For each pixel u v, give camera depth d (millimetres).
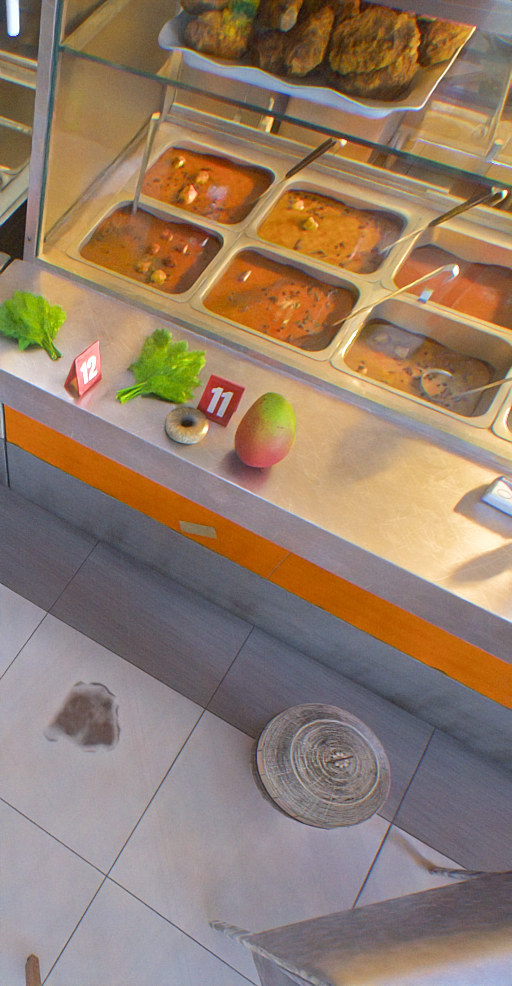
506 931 929
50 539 2021
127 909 1592
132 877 1620
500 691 1414
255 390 1153
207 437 1120
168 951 1550
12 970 1557
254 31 902
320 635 1674
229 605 1842
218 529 1561
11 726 1795
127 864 1632
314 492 1061
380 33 803
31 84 1564
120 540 1921
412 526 1024
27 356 1224
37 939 1580
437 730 1707
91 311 1258
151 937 1564
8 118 1657
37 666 1859
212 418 1128
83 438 1241
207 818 1662
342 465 1078
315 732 1396
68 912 1599
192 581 1858
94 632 1887
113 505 1770
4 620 1923
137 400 1163
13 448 1850
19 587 1963
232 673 1808
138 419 1146
